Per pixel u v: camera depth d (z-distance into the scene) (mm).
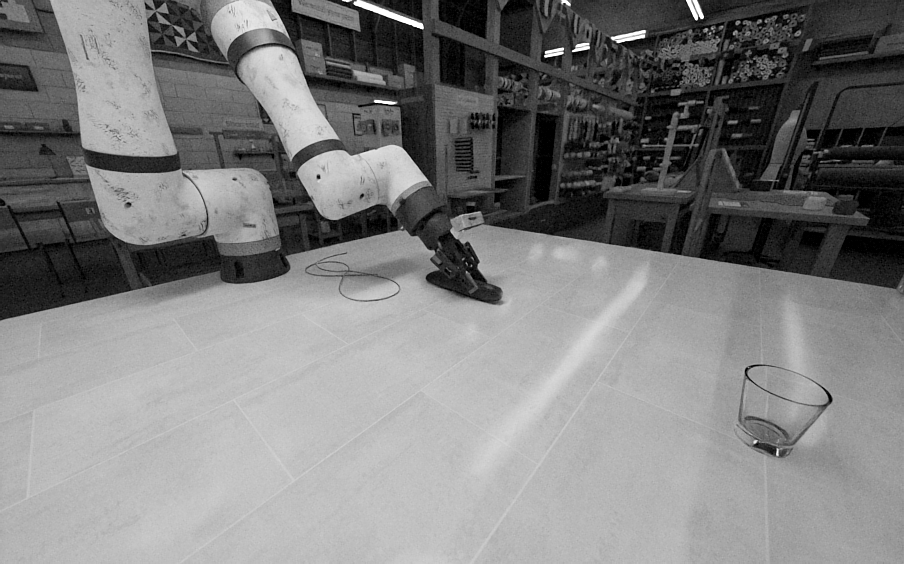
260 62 561
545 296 678
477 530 259
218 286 749
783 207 1724
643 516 268
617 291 698
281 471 309
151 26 4807
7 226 2590
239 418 372
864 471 303
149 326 576
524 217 4145
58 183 4188
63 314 623
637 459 317
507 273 809
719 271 807
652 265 854
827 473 302
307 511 274
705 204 1693
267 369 457
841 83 6036
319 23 6729
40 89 4270
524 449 329
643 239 2872
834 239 1531
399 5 7981
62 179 4211
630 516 268
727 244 4235
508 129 3994
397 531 259
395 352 493
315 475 305
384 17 7762
